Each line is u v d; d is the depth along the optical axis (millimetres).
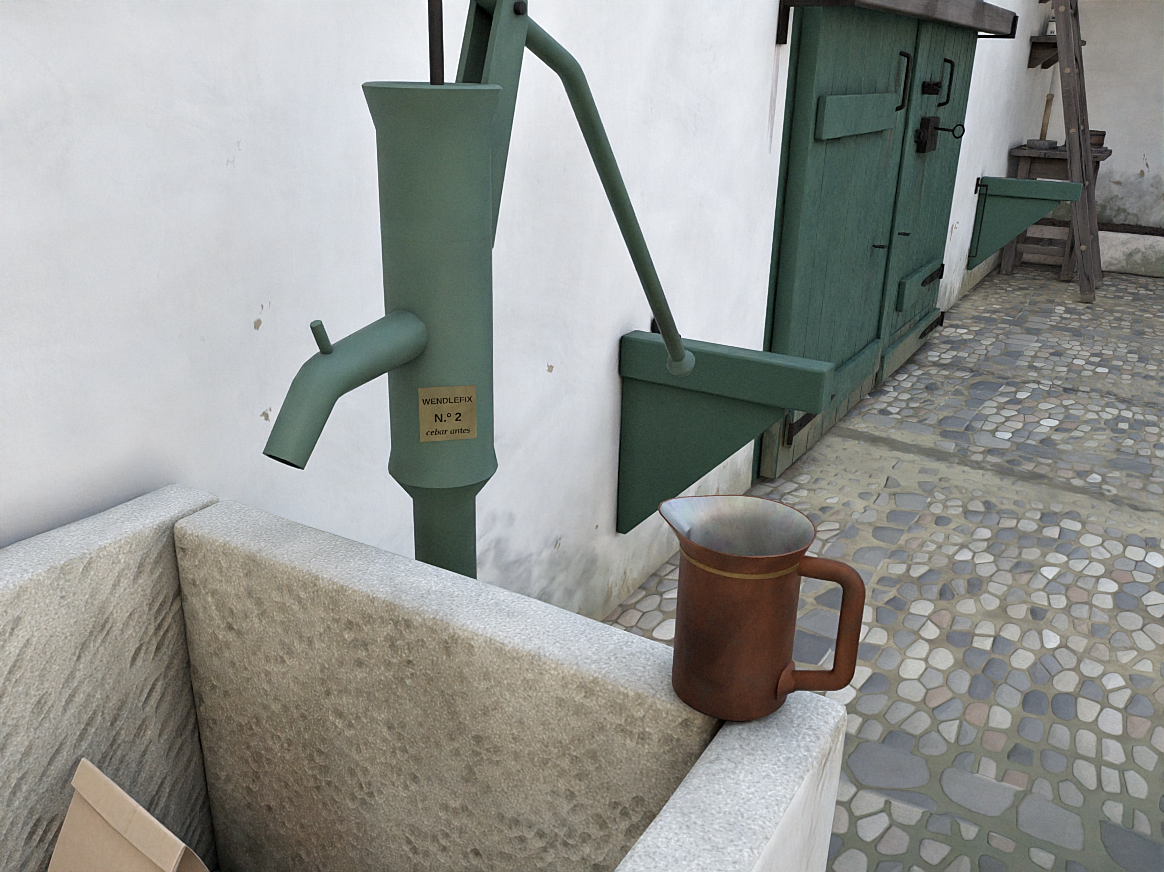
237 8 985
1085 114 5051
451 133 793
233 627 909
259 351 1099
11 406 867
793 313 2535
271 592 864
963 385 3597
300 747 911
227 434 1083
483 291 860
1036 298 5020
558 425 1712
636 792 717
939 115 3516
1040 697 1810
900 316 3624
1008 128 5215
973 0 3159
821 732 650
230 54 989
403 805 857
